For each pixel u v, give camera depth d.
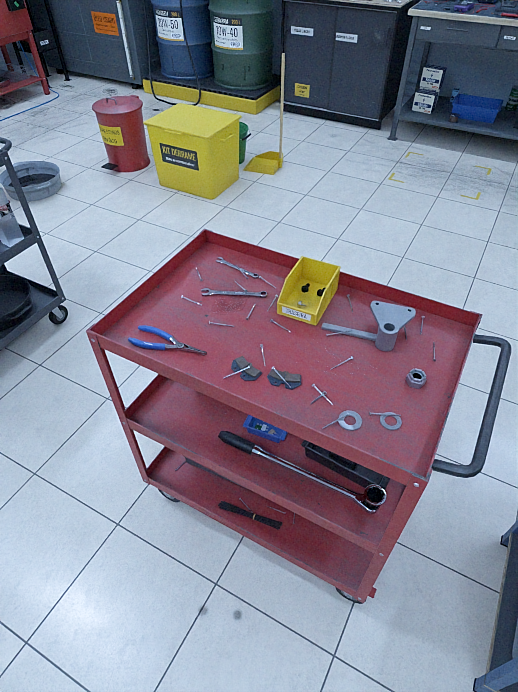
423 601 1.454
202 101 4.453
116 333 1.129
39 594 1.471
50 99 4.584
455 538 1.589
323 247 2.799
